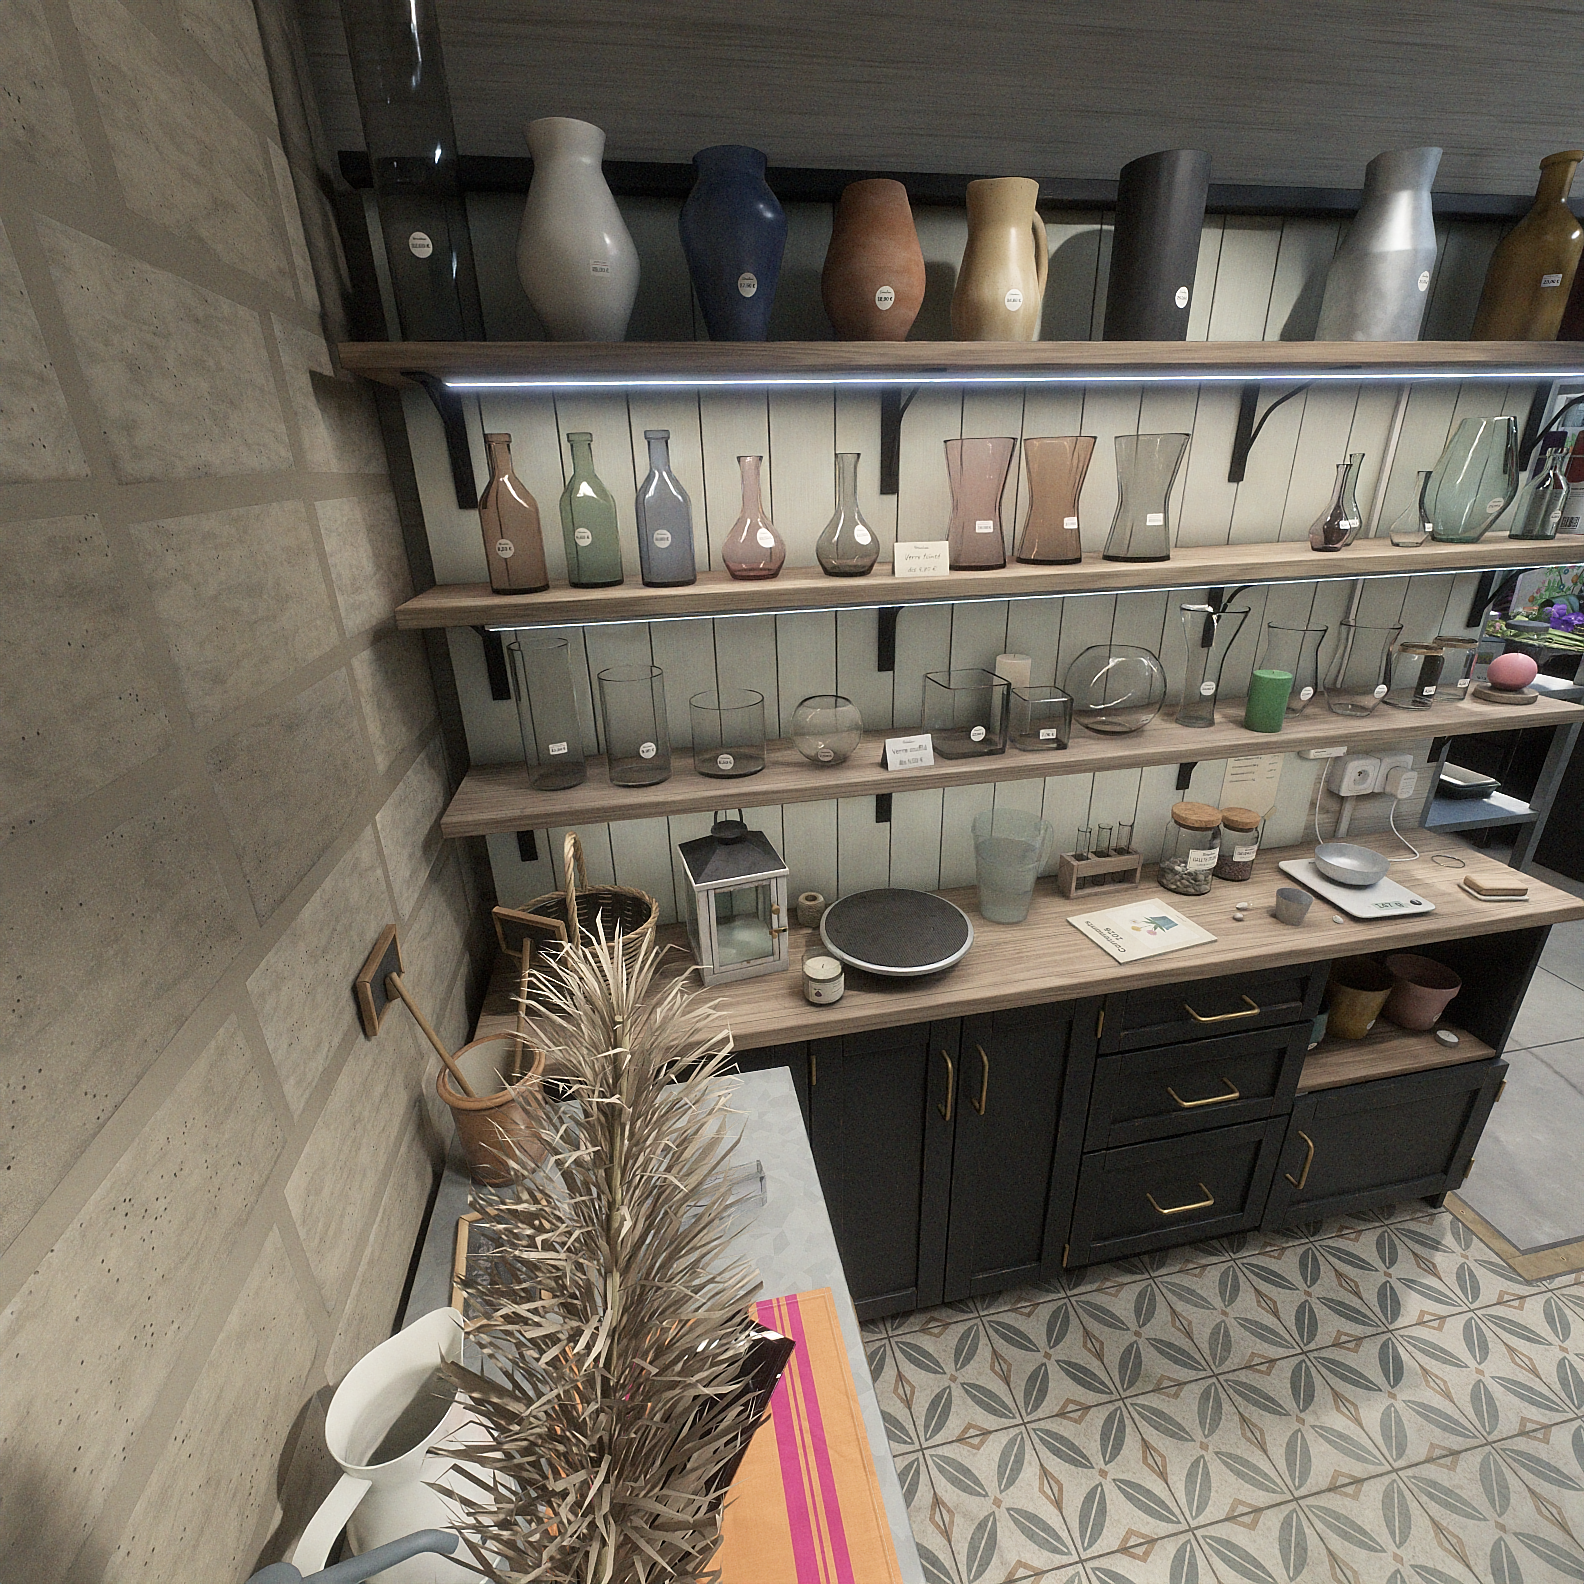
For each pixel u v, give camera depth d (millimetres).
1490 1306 1616
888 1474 696
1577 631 3510
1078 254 1209
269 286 814
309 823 781
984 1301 1654
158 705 563
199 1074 568
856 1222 1446
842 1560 641
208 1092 577
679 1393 188
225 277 724
